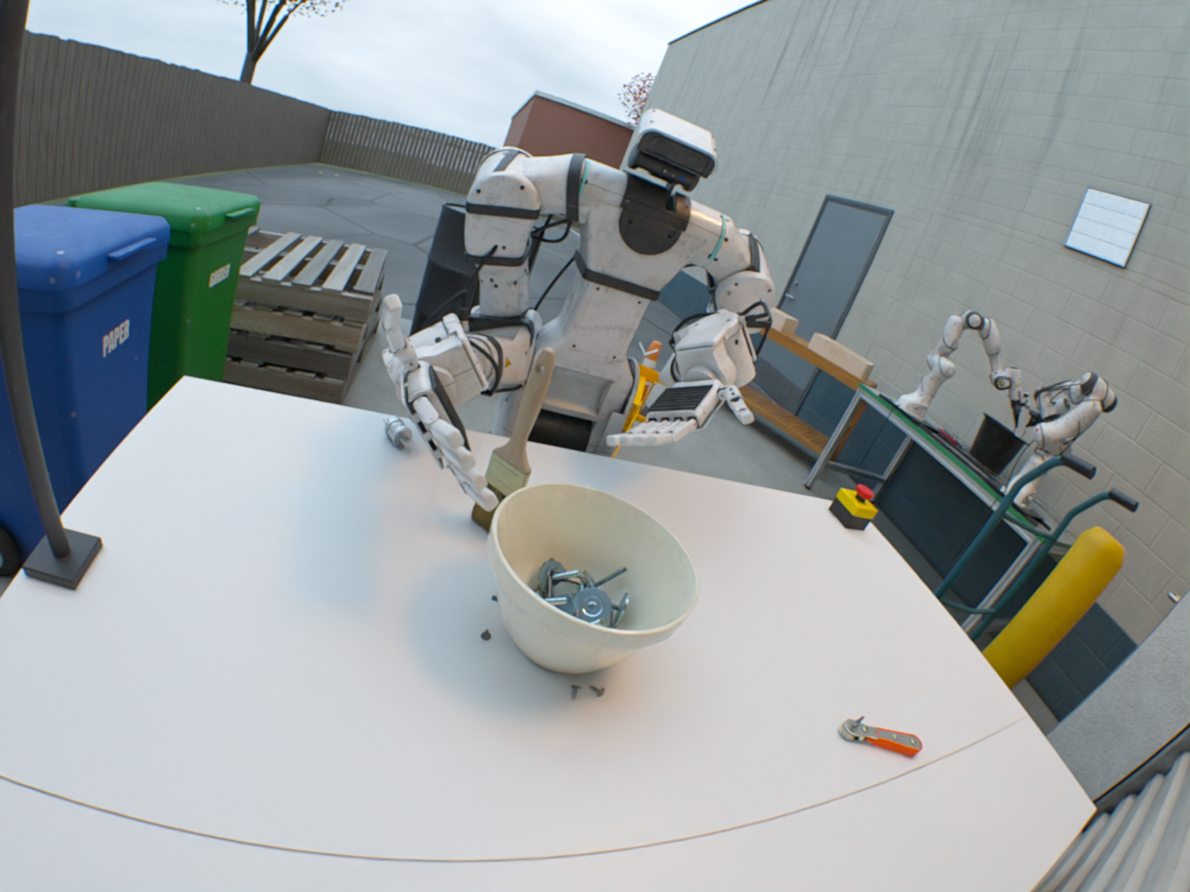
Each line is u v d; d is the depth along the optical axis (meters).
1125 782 0.535
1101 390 1.473
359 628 0.406
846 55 4.075
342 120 12.502
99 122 3.539
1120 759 0.564
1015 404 2.192
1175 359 1.484
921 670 0.610
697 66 7.703
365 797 0.283
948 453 2.191
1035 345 2.341
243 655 0.333
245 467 0.512
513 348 0.816
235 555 0.410
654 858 0.308
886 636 0.660
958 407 2.886
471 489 0.391
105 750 0.216
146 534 0.376
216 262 1.248
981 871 0.324
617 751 0.388
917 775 0.434
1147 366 1.640
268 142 8.817
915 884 0.310
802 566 0.757
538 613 0.364
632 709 0.433
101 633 0.279
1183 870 0.174
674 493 0.818
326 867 0.230
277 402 0.642
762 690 0.500
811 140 4.641
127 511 0.384
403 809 0.287
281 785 0.264
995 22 2.343
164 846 0.191
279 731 0.297
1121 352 1.790
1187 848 0.197
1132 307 1.717
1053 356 2.217
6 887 0.115
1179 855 0.194
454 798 0.308
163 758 0.236
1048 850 0.348
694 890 0.289
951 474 2.875
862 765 0.434
